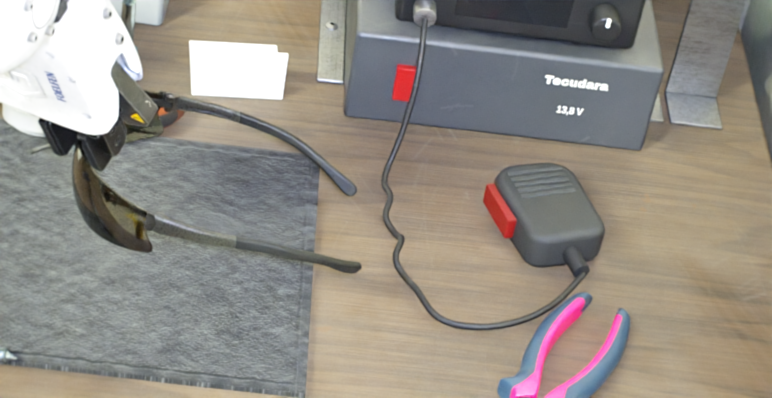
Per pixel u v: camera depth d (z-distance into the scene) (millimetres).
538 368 1190
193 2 1473
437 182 1346
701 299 1291
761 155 1428
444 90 1372
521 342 1232
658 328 1262
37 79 1045
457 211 1325
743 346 1261
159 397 1148
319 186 1324
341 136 1371
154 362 1164
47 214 1253
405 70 1354
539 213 1290
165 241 1250
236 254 1251
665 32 1538
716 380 1232
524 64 1358
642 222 1346
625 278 1296
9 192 1265
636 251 1320
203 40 1436
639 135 1398
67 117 1070
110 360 1159
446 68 1360
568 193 1311
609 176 1381
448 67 1360
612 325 1235
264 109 1382
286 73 1420
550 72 1362
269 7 1483
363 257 1273
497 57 1354
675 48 1522
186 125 1354
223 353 1179
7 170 1282
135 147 1320
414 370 1198
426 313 1240
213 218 1275
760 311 1291
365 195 1324
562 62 1357
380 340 1215
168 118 1329
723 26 1431
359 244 1283
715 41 1439
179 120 1357
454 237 1303
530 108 1382
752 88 1496
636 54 1371
